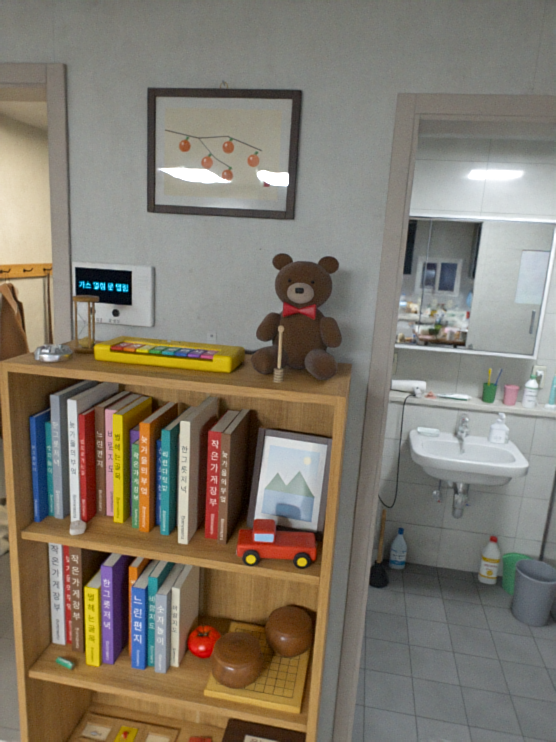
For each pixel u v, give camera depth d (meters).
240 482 1.262
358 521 1.365
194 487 1.178
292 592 1.423
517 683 2.310
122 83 1.238
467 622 2.678
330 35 1.143
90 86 1.252
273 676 1.266
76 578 1.278
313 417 1.310
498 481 2.593
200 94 1.198
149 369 1.095
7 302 2.923
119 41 1.219
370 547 1.374
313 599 1.416
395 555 3.076
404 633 2.573
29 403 1.168
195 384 1.021
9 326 2.931
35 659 1.289
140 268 1.304
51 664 1.282
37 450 1.183
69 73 1.253
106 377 1.050
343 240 1.228
